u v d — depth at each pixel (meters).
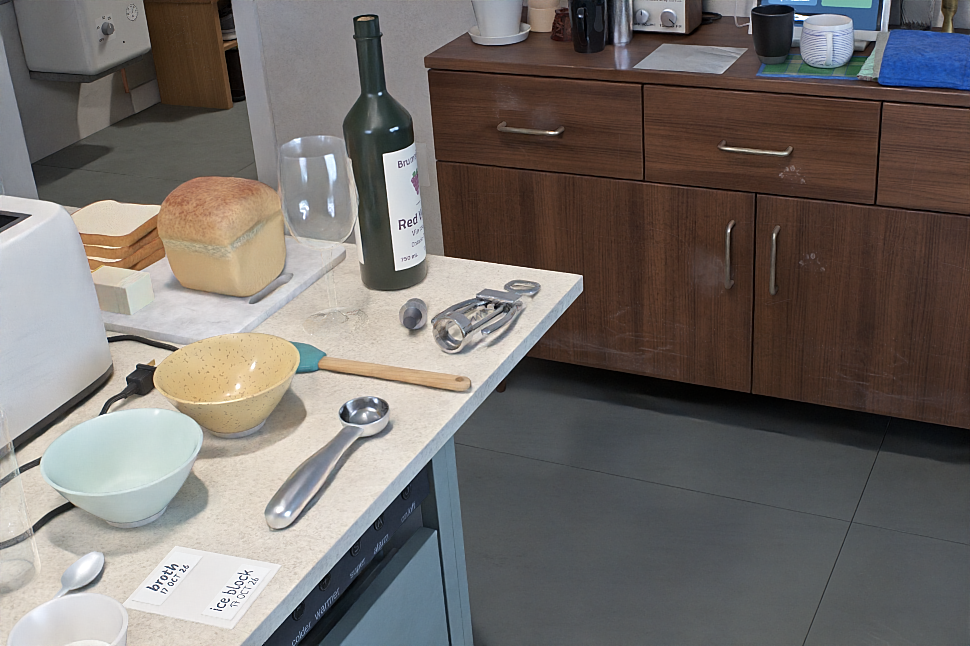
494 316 1.362
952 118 2.289
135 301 1.443
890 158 2.370
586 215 2.703
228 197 1.422
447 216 2.858
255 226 1.439
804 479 2.691
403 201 1.429
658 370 2.792
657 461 2.791
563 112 2.623
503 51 2.701
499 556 2.537
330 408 1.251
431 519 1.260
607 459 2.812
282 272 1.515
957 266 2.402
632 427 2.919
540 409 3.017
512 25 2.742
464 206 2.827
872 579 2.391
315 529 1.077
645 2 2.701
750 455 2.785
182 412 1.185
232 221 1.407
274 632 1.025
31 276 1.203
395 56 3.257
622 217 2.668
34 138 4.856
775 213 2.517
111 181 4.618
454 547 1.299
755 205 2.537
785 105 2.414
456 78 2.696
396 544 1.297
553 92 2.613
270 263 1.477
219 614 0.984
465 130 2.742
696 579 2.430
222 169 4.641
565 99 2.608
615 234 2.693
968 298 2.419
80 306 1.268
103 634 0.954
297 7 3.320
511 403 3.051
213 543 1.070
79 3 4.511
